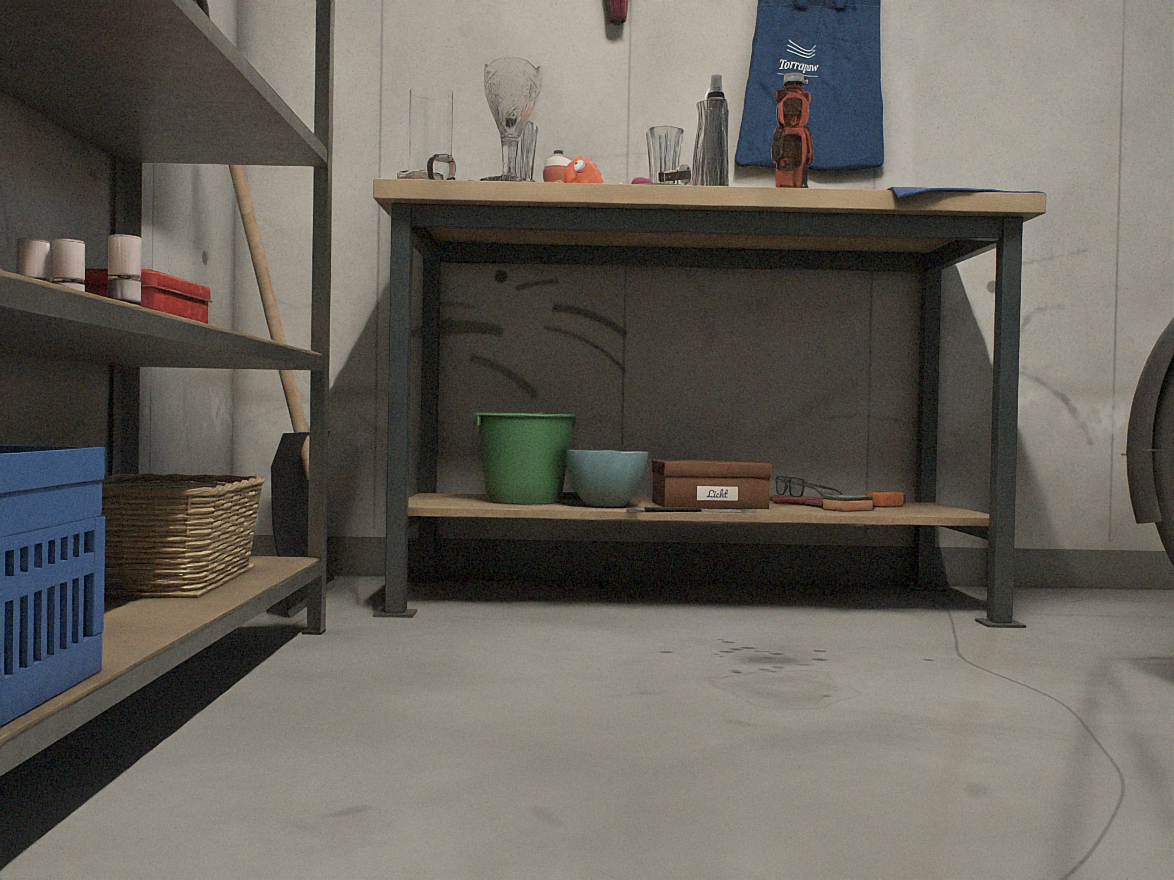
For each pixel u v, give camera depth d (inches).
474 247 106.48
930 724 58.79
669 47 108.31
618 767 50.51
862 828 43.47
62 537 40.89
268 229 108.09
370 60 107.93
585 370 108.77
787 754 52.98
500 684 65.77
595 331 108.72
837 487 109.34
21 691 37.39
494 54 108.09
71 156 72.61
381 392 108.53
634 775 49.41
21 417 66.64
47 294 37.31
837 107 106.97
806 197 85.96
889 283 109.04
